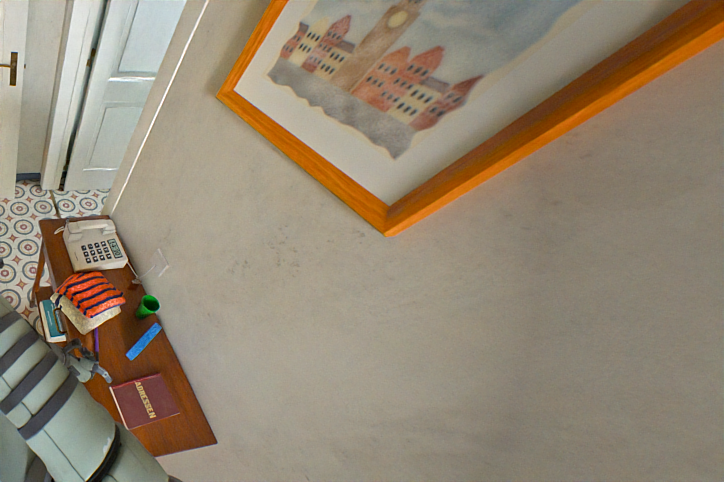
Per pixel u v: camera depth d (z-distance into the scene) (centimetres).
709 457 25.6
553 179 31.5
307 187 54.5
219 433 80.2
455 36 36.2
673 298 26.5
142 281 111.8
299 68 53.1
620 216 28.4
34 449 34.0
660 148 26.5
